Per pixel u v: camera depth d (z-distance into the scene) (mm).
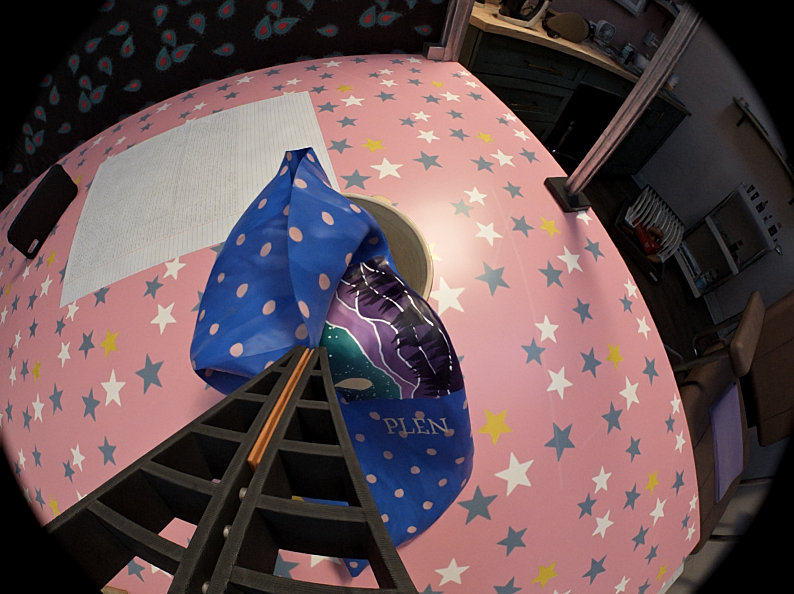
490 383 253
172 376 216
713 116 836
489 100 459
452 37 462
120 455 173
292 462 54
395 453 190
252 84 410
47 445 142
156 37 256
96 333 213
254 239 138
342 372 155
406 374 161
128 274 244
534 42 579
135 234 264
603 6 704
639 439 242
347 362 151
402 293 161
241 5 290
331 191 147
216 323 122
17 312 184
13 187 231
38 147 234
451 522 200
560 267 316
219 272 141
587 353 276
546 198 362
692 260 1245
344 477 56
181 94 395
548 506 210
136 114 368
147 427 192
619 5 669
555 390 256
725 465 345
